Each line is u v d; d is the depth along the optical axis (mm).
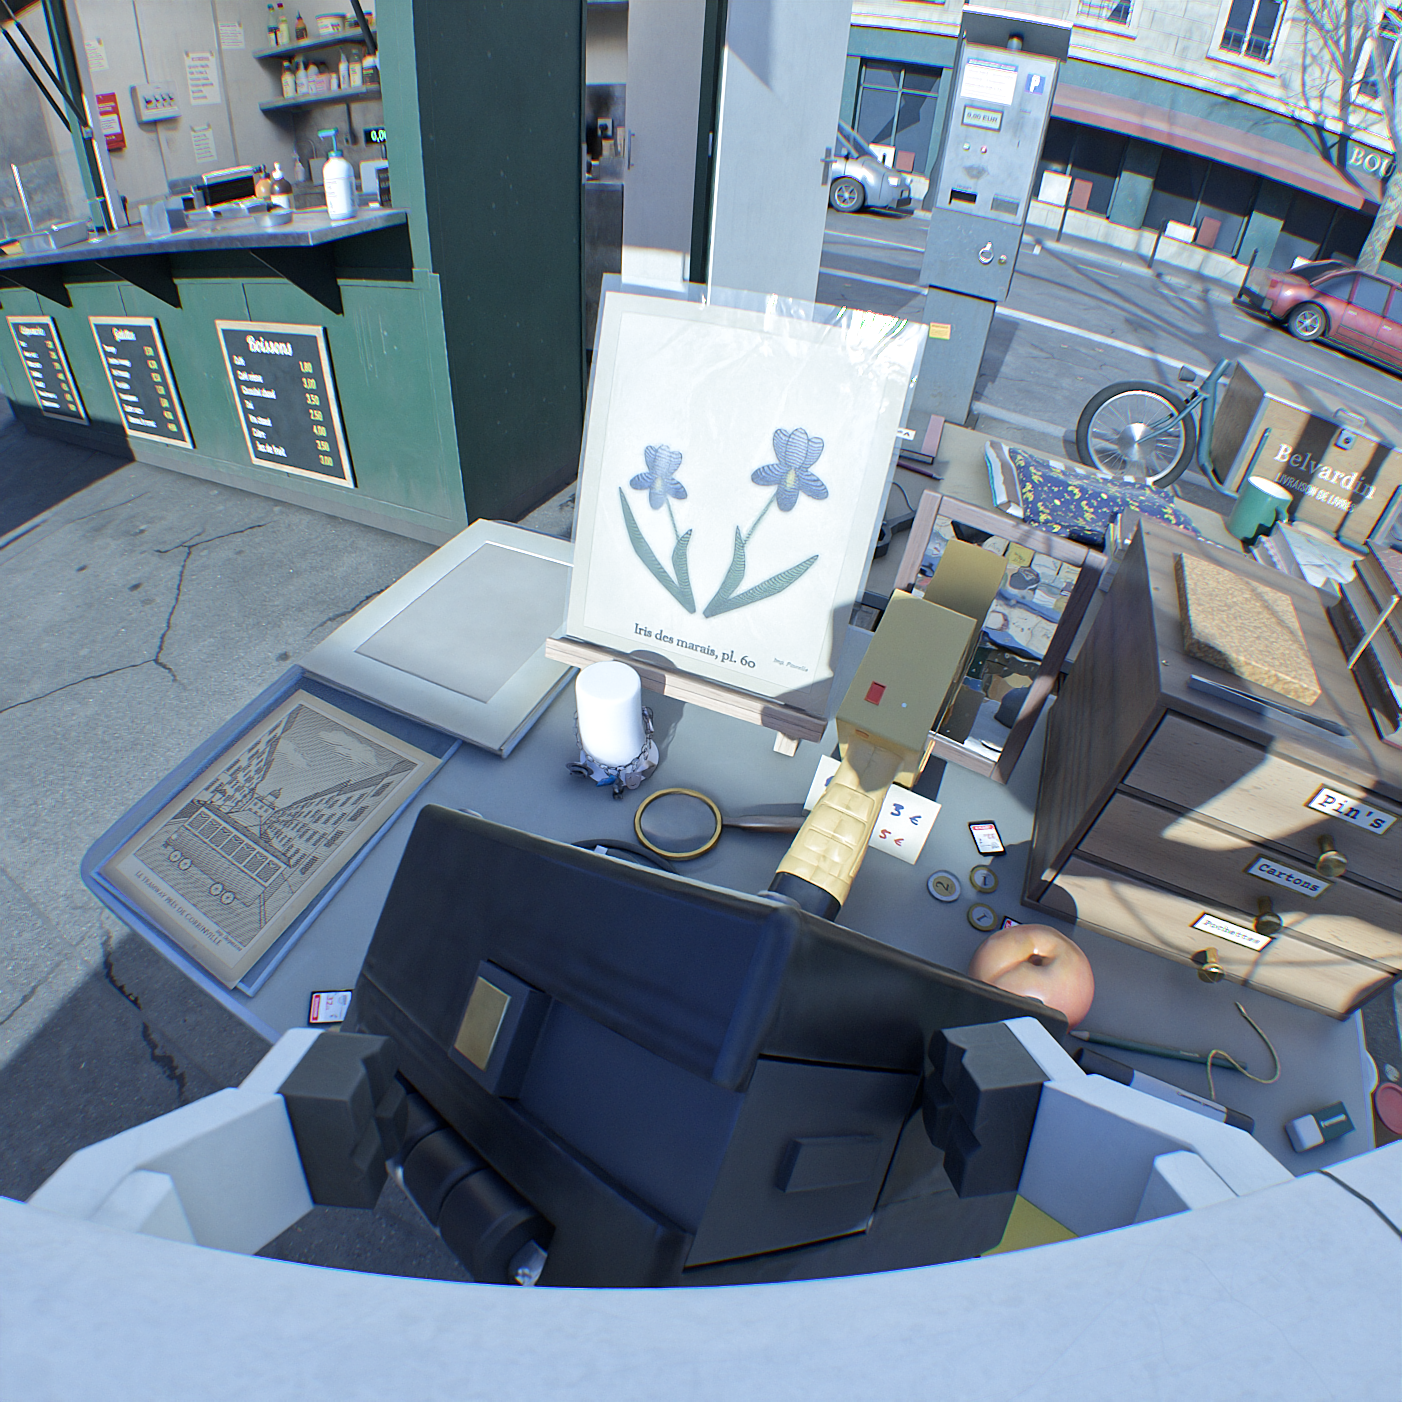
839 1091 80
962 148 2336
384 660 647
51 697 1575
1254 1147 58
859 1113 84
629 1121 76
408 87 1224
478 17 1255
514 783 569
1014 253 2511
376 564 2050
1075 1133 73
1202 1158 58
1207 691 361
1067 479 991
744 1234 70
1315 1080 403
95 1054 981
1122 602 507
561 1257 70
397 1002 115
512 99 1478
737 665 583
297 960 444
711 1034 71
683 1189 68
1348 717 357
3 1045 953
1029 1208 345
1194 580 428
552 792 565
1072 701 582
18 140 2226
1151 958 480
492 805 552
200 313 1910
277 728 587
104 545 2113
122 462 2603
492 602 719
